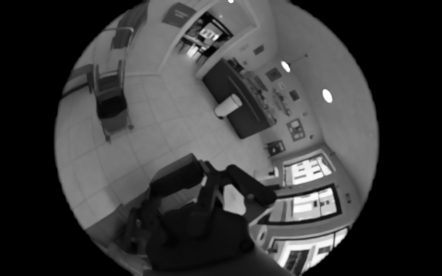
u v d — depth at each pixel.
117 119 0.492
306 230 0.602
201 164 0.113
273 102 3.090
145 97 1.047
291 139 3.173
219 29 4.102
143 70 0.980
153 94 1.159
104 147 0.515
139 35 0.330
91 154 0.364
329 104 1.054
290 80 2.308
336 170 1.042
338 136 1.050
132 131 0.773
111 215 0.101
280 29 0.639
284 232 0.921
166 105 1.277
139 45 0.489
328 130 1.587
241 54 1.756
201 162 0.117
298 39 0.532
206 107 1.955
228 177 0.087
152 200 0.075
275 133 3.521
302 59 1.016
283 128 3.240
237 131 2.386
